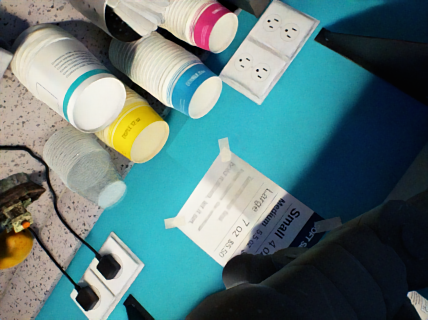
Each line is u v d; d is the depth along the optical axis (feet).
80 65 1.260
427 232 0.192
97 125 1.416
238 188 1.880
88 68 1.259
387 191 1.613
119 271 2.033
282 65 1.835
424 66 1.351
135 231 2.076
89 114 1.338
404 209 0.193
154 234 2.027
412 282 0.167
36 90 1.327
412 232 0.184
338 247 0.166
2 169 1.696
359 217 0.203
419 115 1.599
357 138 1.693
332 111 1.753
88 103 1.297
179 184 2.008
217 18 1.610
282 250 0.339
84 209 2.138
